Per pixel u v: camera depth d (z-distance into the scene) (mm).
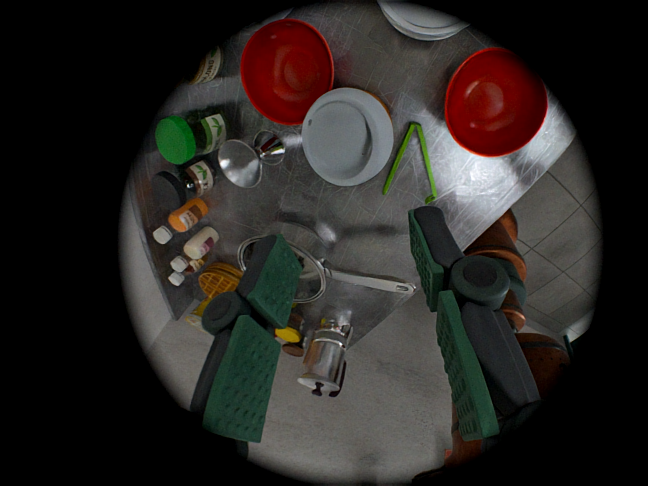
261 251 85
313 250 372
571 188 1014
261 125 303
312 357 483
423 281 77
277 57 232
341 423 690
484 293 52
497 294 51
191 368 598
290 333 591
